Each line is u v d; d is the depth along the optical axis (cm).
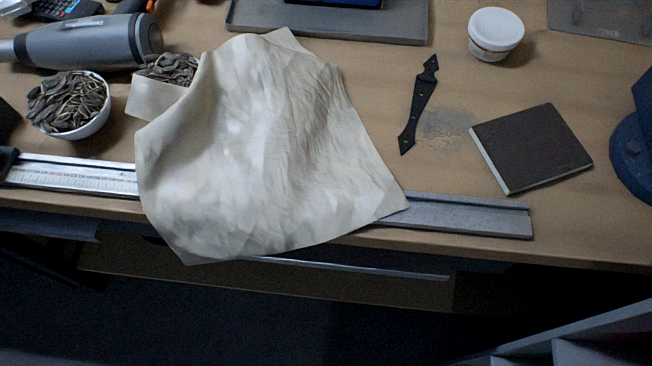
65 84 51.4
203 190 49.5
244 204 48.4
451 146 54.0
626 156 50.7
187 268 120.5
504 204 48.9
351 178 50.3
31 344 127.7
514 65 60.1
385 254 59.6
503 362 74.7
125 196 50.4
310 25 63.2
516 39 56.5
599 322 44.2
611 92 57.9
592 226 49.0
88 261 121.5
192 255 51.8
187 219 49.4
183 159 50.5
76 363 125.3
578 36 62.6
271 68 51.6
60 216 62.4
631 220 49.3
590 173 52.1
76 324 130.5
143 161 48.6
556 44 61.9
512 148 52.3
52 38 54.6
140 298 134.2
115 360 125.8
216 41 62.4
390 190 49.0
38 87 51.0
